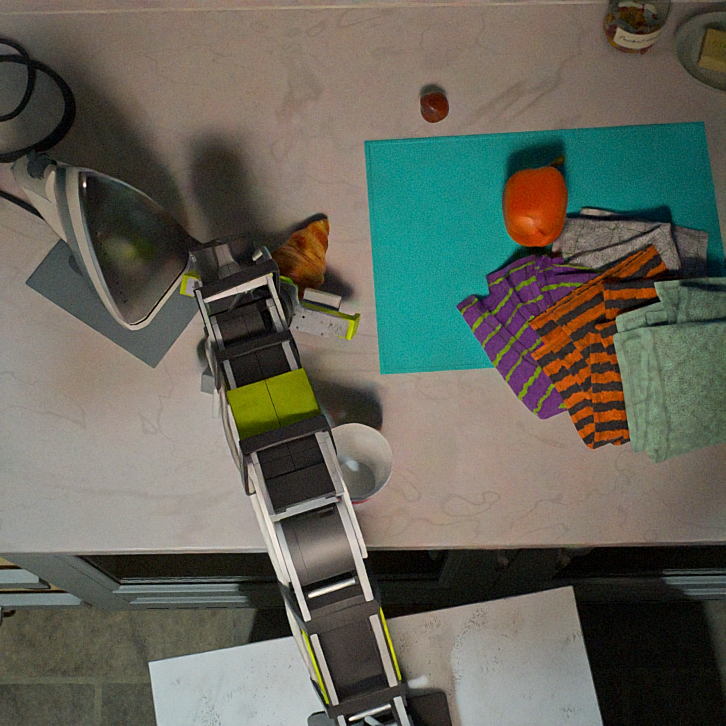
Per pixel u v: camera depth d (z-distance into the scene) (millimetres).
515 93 1538
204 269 1258
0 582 1841
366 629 1150
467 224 1491
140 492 1411
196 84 1545
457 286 1471
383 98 1538
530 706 1346
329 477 1016
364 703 1150
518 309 1419
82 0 1552
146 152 1522
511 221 1431
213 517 1403
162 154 1521
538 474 1411
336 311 1379
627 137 1519
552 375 1388
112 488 1412
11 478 1417
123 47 1560
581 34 1558
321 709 1348
